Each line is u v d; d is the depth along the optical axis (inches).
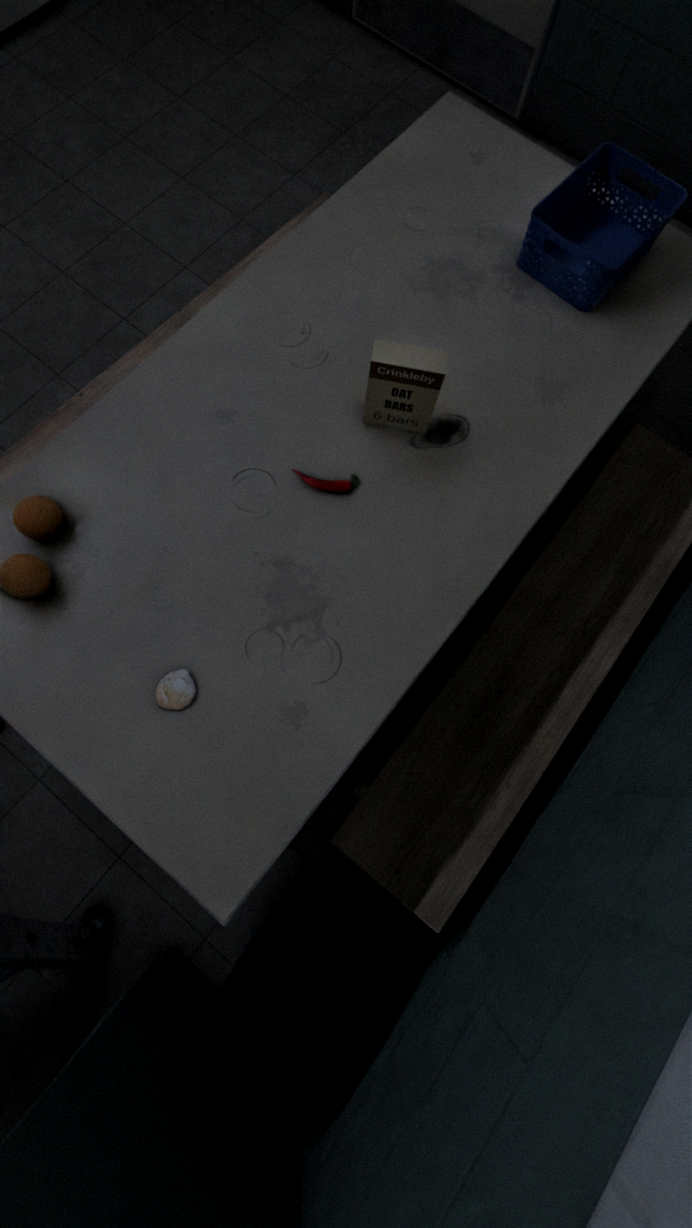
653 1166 19.63
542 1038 28.65
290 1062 44.85
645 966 25.94
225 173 87.47
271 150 89.32
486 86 92.60
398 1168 31.80
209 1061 44.40
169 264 81.86
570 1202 21.39
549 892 37.89
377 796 45.41
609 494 54.39
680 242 48.72
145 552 38.31
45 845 58.96
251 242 83.74
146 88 91.88
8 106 89.22
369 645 37.16
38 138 87.65
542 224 42.69
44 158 86.55
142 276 81.01
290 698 35.93
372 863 43.94
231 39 96.13
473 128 51.59
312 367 43.26
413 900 43.30
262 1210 35.44
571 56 82.57
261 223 84.90
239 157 88.57
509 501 40.70
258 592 37.86
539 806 49.60
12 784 60.54
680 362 80.98
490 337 44.87
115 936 56.83
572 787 46.32
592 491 54.40
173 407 41.68
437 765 46.33
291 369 43.12
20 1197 25.47
